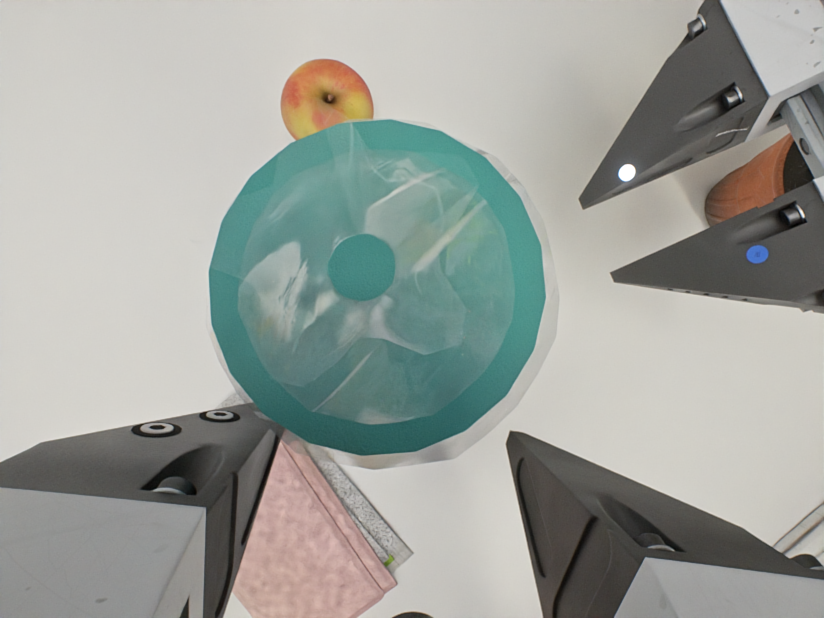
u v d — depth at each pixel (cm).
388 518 36.2
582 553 8.7
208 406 35.2
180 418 9.9
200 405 35.1
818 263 14.5
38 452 7.3
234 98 34.8
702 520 9.1
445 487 36.4
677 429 37.4
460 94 35.8
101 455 7.6
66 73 34.1
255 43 34.8
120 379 34.8
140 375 34.8
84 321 34.5
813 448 38.1
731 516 37.8
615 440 37.1
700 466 37.6
